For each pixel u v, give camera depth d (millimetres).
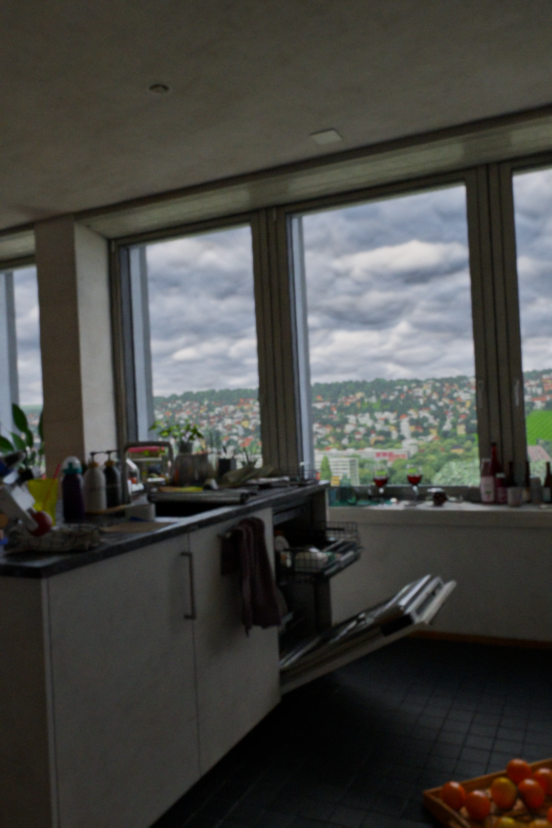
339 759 2347
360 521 3700
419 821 1969
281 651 3002
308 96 2923
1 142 3233
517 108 3140
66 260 4376
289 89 2853
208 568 2175
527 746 2374
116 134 3207
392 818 1989
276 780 2231
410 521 3581
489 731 2498
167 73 2675
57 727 1543
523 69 2781
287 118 3127
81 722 1614
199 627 2109
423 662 3222
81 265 4414
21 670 1549
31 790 1541
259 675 2462
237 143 3379
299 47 2534
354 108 3058
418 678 3030
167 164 3606
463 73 2790
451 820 1946
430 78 2818
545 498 3509
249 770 2303
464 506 3584
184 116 3055
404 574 3619
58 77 2664
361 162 3577
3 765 1577
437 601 2601
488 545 3430
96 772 1653
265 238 4302
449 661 3220
